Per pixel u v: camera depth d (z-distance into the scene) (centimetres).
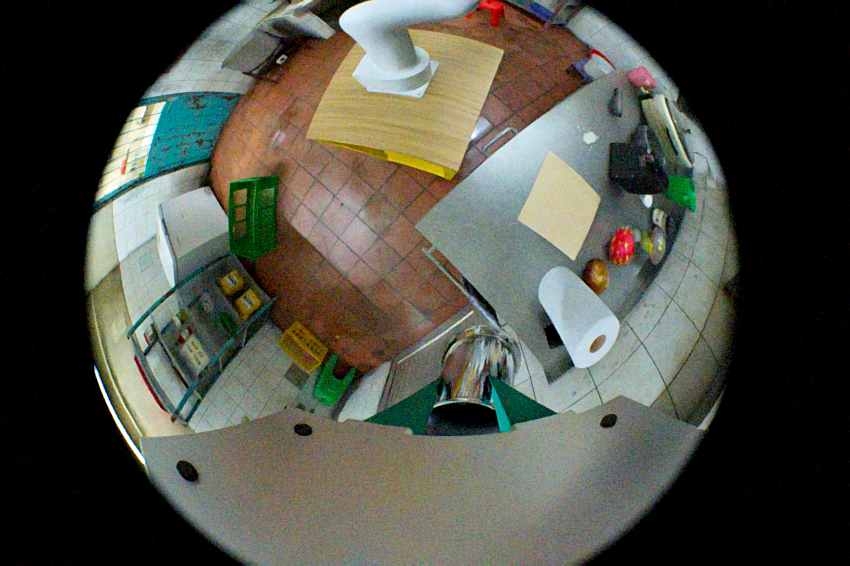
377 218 126.9
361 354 178.9
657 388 13.4
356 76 24.2
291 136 104.9
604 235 37.7
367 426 6.8
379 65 20.6
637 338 30.1
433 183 113.3
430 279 139.3
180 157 56.7
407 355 155.7
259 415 110.8
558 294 38.1
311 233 136.7
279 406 132.6
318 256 143.8
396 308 152.4
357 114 34.2
